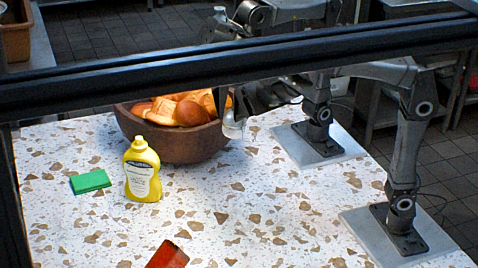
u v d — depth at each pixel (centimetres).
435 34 59.1
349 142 178.7
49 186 158.9
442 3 280.7
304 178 165.8
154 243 142.5
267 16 141.6
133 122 158.6
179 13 472.0
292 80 119.2
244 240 144.4
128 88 49.7
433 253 140.1
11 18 233.2
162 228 147.0
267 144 179.2
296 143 177.3
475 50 310.9
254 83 126.8
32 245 140.1
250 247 142.5
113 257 138.0
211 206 154.6
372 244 142.2
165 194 158.0
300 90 119.8
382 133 335.3
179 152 157.9
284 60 54.6
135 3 487.4
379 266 137.2
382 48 58.1
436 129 340.8
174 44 423.5
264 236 145.8
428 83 119.1
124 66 49.0
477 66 367.5
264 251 141.5
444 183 298.2
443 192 292.0
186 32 441.5
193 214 151.7
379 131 336.9
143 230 146.1
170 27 448.4
